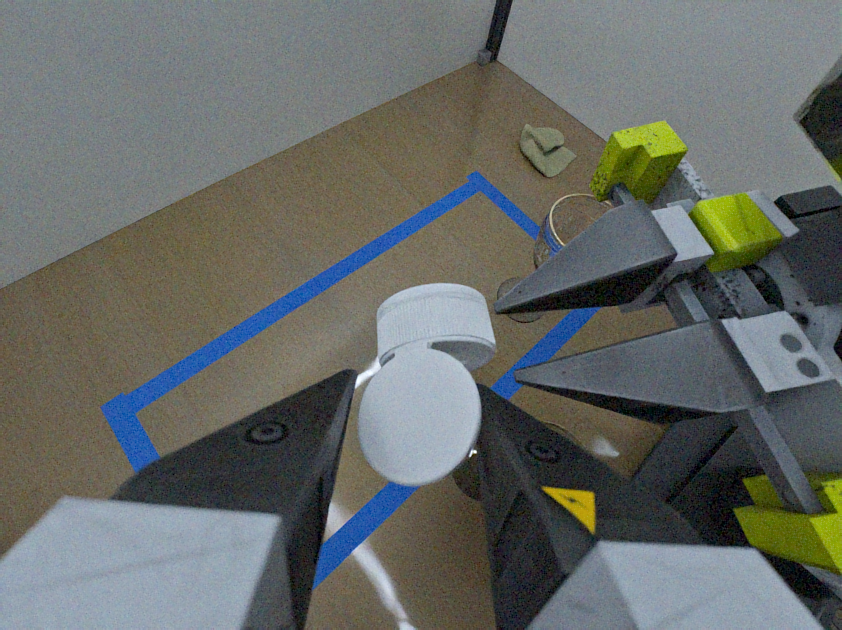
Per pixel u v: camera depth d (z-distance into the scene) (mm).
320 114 452
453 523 300
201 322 351
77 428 300
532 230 441
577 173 493
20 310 337
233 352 341
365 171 455
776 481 93
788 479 89
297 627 51
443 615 273
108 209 360
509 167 484
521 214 450
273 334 353
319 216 418
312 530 57
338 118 477
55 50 249
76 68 264
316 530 61
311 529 51
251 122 396
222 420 315
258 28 329
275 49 354
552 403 352
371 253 404
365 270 394
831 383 91
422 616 271
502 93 551
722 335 88
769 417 97
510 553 61
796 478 89
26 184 296
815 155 360
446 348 105
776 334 93
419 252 411
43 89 260
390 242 413
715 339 88
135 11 263
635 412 108
